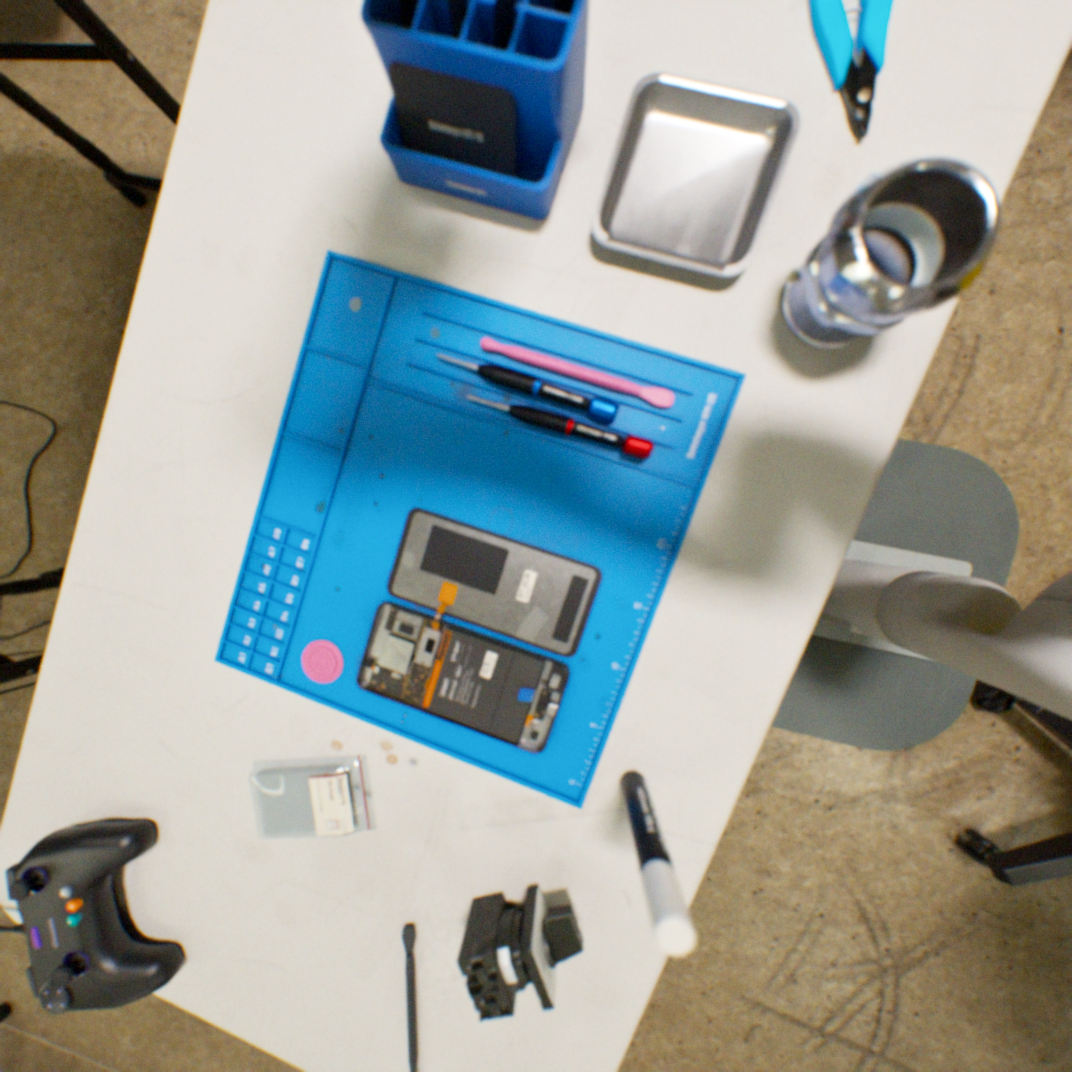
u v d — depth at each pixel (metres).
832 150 0.260
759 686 0.284
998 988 0.863
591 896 0.307
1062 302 0.779
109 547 0.336
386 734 0.318
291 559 0.315
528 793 0.308
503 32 0.212
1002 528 0.547
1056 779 0.828
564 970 0.313
